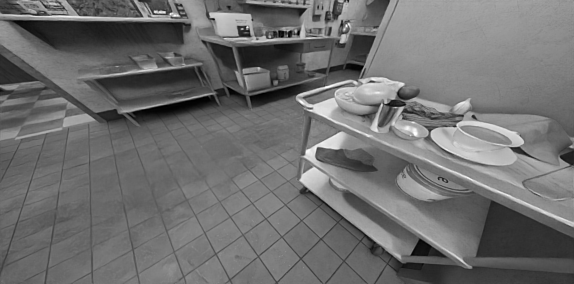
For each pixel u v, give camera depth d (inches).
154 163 49.66
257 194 41.74
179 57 59.17
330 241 33.26
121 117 70.41
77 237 32.78
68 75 53.64
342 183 24.01
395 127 14.57
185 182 44.24
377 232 28.55
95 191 41.36
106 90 60.44
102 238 32.74
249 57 87.74
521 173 11.74
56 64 50.71
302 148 26.63
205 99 88.39
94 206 38.14
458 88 20.66
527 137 12.85
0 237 32.46
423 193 19.83
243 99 90.23
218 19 55.87
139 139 59.07
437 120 16.94
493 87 18.51
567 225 8.97
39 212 36.69
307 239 33.46
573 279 12.28
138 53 60.32
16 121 66.74
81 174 45.62
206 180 44.95
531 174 11.69
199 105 82.85
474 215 20.31
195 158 51.79
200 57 73.54
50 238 32.52
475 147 12.24
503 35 16.01
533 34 14.87
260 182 44.82
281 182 44.99
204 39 66.18
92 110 63.10
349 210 31.75
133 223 35.23
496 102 19.05
